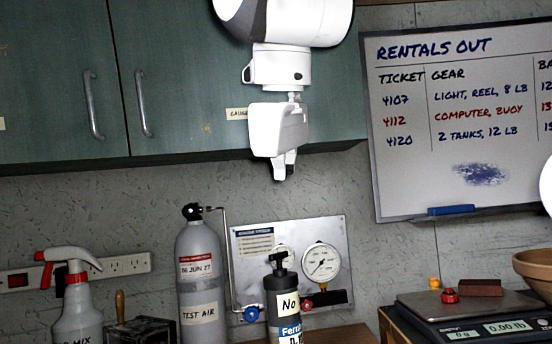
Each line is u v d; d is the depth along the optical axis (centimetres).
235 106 89.9
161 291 115.4
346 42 93.4
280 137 60.6
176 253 107.0
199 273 105.6
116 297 108.2
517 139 128.8
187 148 88.4
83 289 97.2
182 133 88.3
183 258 105.7
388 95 123.6
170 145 88.0
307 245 120.3
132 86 87.3
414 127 124.5
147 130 83.9
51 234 112.2
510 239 129.3
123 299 109.7
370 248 123.4
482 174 127.1
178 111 88.3
